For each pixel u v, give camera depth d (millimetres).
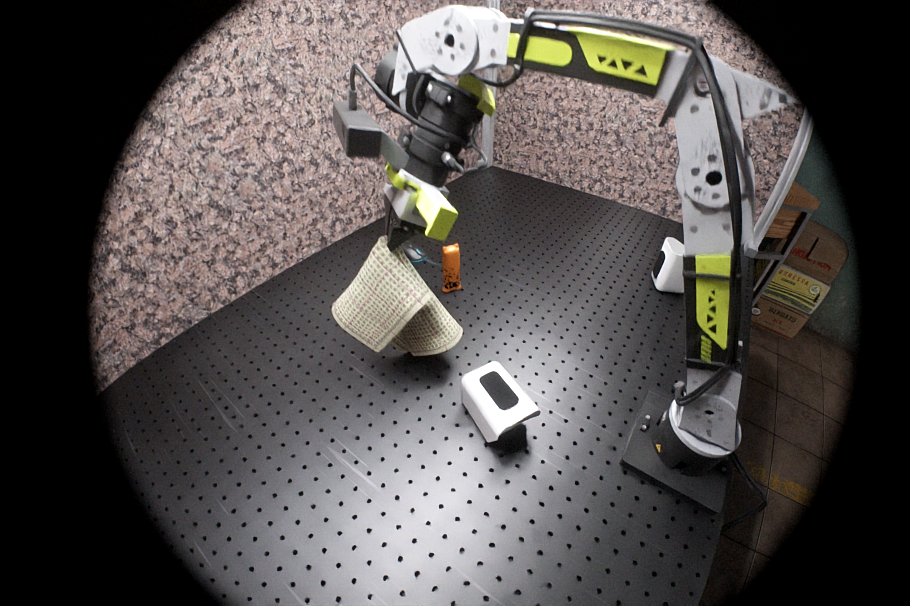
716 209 247
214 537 358
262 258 693
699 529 382
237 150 559
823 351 1774
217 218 581
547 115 1013
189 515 372
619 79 228
